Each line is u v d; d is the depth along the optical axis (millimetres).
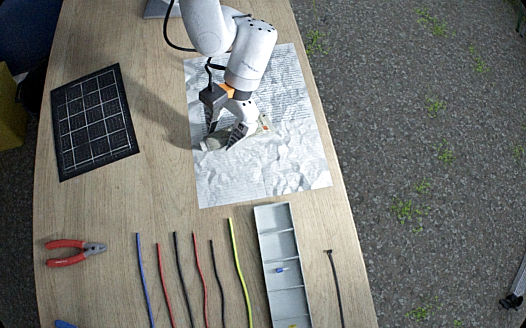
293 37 1081
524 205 1671
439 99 1930
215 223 868
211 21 677
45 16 1624
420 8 2213
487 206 1682
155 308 792
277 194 892
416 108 1909
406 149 1816
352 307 784
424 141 1831
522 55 2082
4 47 1742
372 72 2003
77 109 1002
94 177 920
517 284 1440
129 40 1099
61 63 1079
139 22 1129
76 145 956
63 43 1114
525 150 1797
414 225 1663
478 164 1773
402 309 1515
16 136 1799
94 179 918
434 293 1533
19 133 1834
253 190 897
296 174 911
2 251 1638
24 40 1729
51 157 947
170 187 905
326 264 824
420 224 1664
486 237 1620
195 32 692
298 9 2202
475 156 1791
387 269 1589
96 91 1023
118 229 866
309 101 991
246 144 945
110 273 823
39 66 1761
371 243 1639
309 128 959
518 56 2075
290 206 859
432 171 1766
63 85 1039
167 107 995
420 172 1766
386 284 1563
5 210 1731
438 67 2017
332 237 848
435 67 2017
